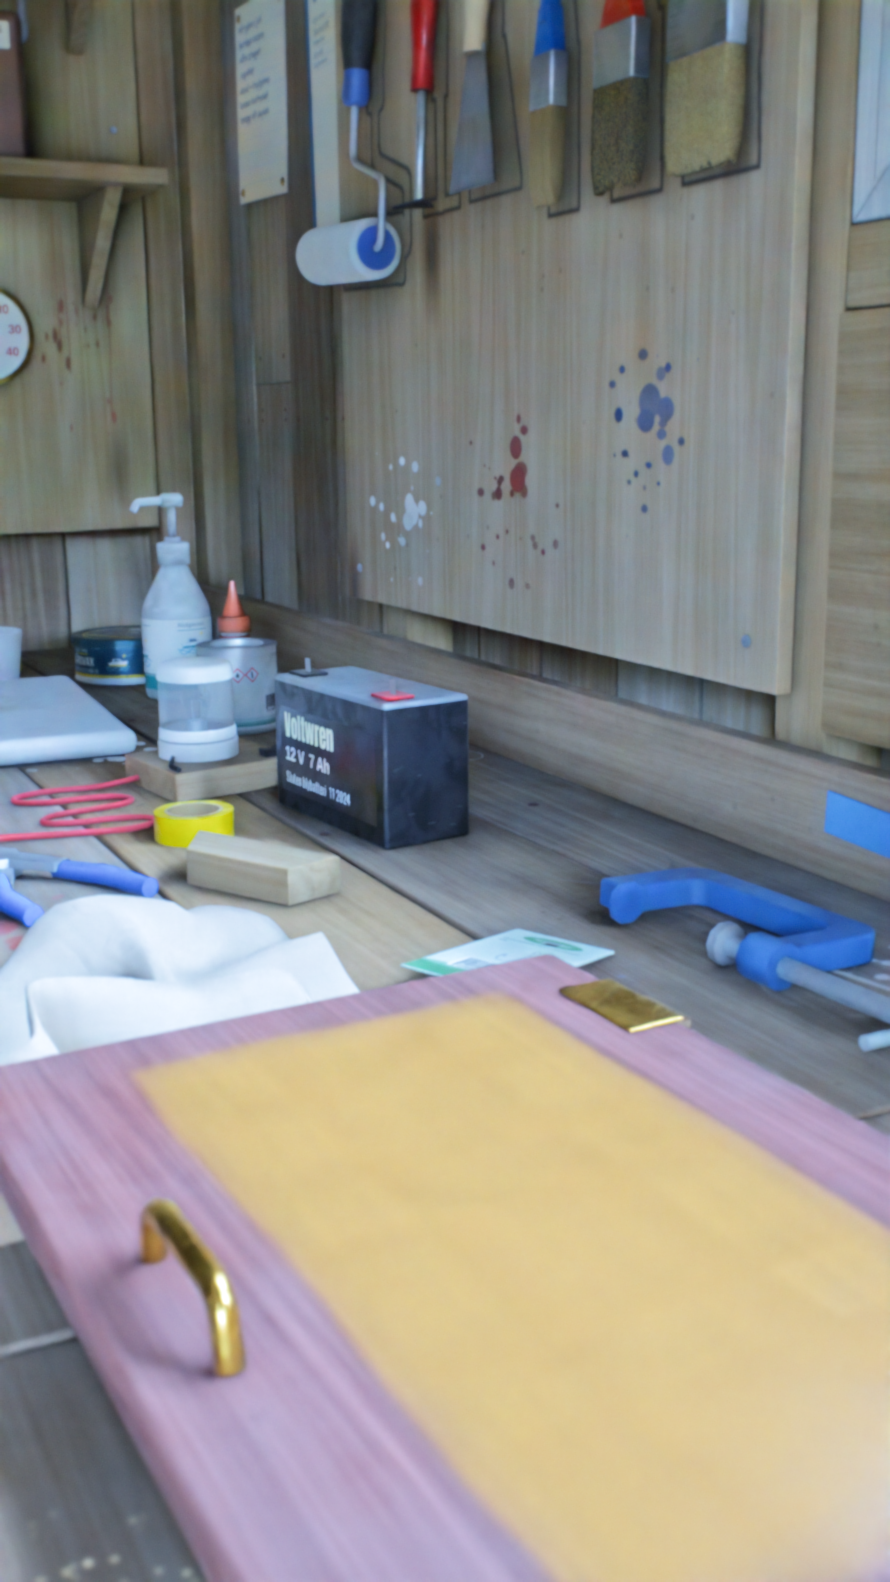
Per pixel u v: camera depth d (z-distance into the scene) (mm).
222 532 1915
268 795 1117
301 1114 516
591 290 1059
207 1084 540
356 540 1463
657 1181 467
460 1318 397
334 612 1686
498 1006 609
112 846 990
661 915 837
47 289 1791
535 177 1068
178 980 700
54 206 1776
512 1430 353
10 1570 362
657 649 1038
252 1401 365
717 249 932
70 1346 451
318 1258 427
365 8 1281
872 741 881
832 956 740
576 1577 307
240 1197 462
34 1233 449
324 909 854
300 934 812
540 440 1142
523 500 1174
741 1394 365
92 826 1038
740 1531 320
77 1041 613
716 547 967
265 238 1745
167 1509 382
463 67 1180
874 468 854
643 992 725
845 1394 364
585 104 1039
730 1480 335
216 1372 376
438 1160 482
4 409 1796
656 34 961
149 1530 375
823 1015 694
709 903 843
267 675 1338
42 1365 442
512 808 1072
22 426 1809
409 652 1368
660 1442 348
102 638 1606
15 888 899
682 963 763
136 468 1881
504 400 1183
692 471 980
